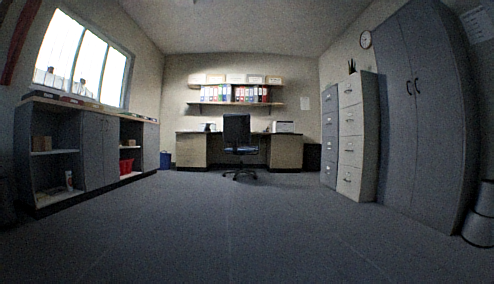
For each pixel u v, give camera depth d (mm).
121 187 1820
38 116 855
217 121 3750
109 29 1633
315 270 661
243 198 1770
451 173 656
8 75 409
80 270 439
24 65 568
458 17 469
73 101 1034
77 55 1293
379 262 615
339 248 814
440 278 326
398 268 524
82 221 857
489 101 429
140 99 2839
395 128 1244
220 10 2223
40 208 669
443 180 720
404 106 1115
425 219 827
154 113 3453
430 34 670
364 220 1115
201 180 2524
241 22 2565
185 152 3119
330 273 623
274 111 3783
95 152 1341
